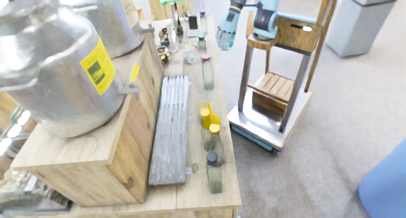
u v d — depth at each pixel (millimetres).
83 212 740
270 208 1490
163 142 872
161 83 1153
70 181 598
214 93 1073
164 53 1258
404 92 2045
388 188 1199
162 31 1441
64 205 736
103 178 587
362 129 1827
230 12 892
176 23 1599
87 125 536
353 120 1901
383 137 1750
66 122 506
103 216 769
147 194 755
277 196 1539
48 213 754
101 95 529
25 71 400
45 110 471
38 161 515
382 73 2259
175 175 763
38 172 556
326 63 2489
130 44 803
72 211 748
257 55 2779
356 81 2227
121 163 585
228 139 871
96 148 519
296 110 1847
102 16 692
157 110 1020
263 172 1677
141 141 762
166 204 722
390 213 1227
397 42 2589
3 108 1814
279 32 1293
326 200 1479
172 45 1371
